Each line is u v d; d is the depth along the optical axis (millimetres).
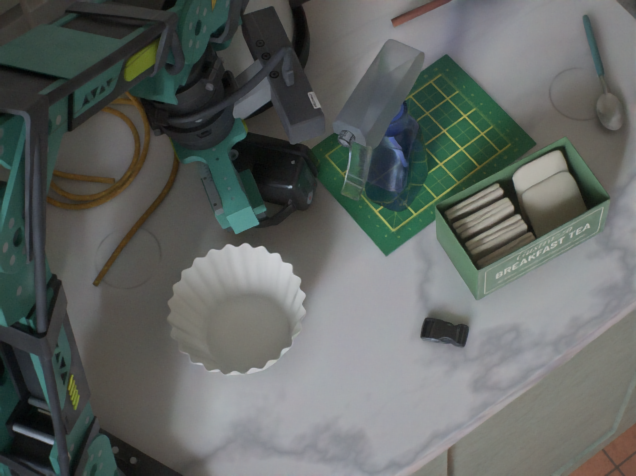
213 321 1050
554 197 1031
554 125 1100
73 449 828
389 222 1072
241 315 1050
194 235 1091
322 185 1099
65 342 761
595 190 1017
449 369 1007
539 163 1024
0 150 628
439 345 1017
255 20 978
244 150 1048
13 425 835
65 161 1144
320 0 1195
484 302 1030
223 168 959
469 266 993
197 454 998
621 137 1086
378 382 1009
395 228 1068
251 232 1086
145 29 770
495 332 1017
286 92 941
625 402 1585
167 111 918
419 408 994
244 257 1027
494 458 1352
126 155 1138
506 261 988
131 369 1039
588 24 1135
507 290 1032
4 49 713
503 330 1016
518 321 1018
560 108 1107
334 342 1030
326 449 988
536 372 996
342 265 1061
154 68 789
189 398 1021
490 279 1004
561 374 1237
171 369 1035
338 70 1154
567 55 1133
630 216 1050
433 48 1153
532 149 1091
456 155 1094
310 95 938
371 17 1178
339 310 1042
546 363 999
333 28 1177
